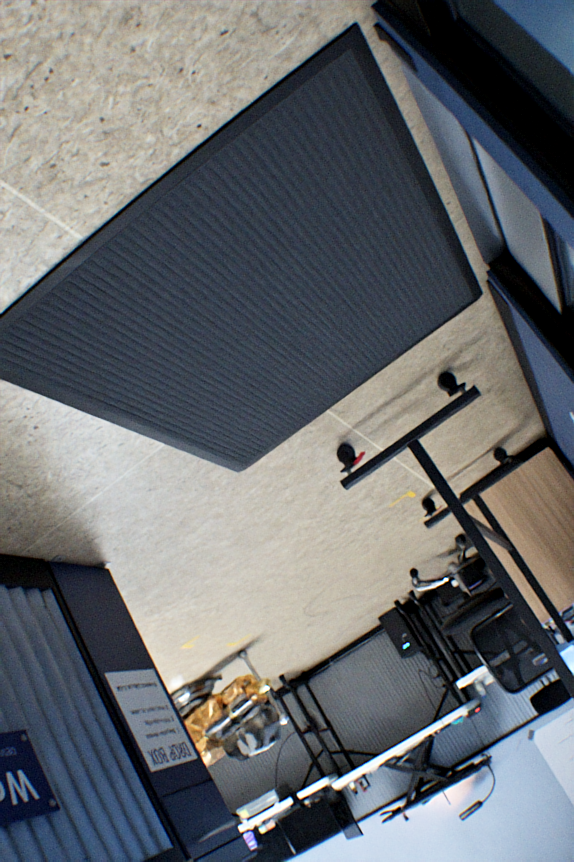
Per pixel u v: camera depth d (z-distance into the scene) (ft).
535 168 3.473
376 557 14.543
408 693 20.853
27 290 4.503
